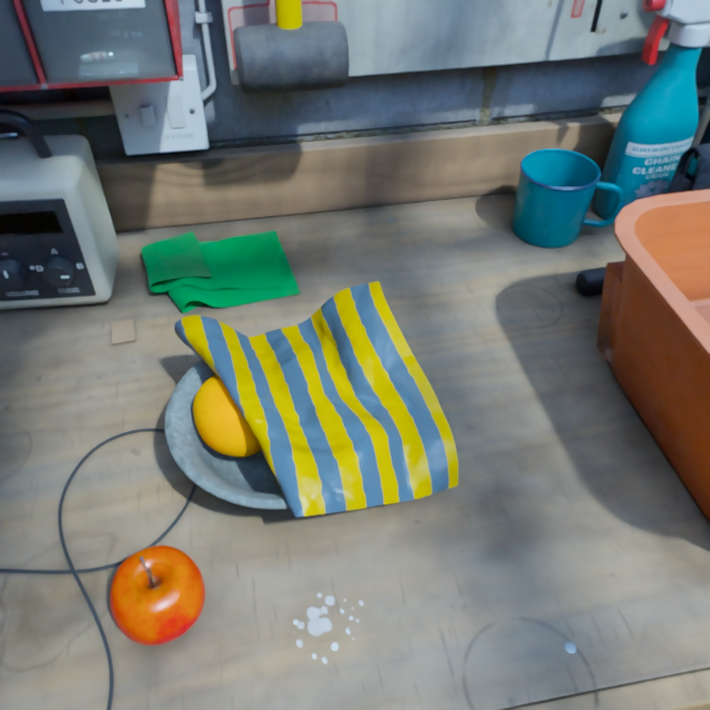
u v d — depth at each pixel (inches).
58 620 18.80
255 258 30.04
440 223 32.41
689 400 20.49
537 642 18.50
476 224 32.38
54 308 27.81
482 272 29.80
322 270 29.78
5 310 27.69
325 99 30.01
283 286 28.90
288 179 31.34
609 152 31.29
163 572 17.64
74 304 27.52
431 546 20.44
